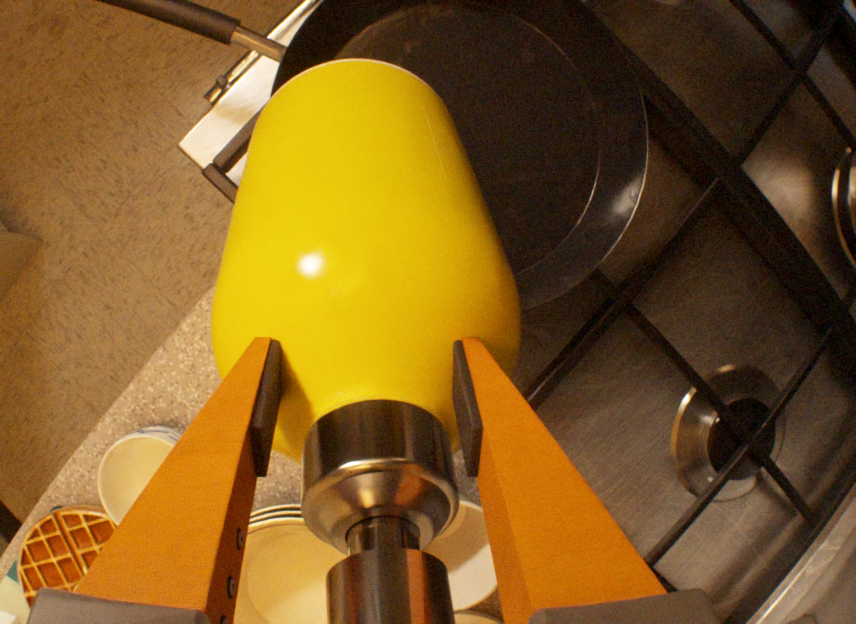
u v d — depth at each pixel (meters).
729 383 0.571
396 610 0.105
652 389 0.571
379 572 0.111
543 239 0.511
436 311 0.144
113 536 0.087
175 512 0.093
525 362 0.563
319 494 0.128
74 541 0.499
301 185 0.162
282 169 0.175
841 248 0.577
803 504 0.544
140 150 1.387
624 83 0.476
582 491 0.100
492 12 0.502
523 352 0.562
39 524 0.495
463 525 0.521
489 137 0.506
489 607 0.538
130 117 1.382
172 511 0.093
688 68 0.560
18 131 1.364
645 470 0.574
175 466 0.103
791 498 0.544
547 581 0.083
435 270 0.146
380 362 0.140
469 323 0.148
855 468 0.550
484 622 0.528
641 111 0.470
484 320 0.151
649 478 0.574
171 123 1.388
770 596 0.564
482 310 0.151
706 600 0.075
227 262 0.163
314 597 0.495
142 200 1.392
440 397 0.144
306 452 0.137
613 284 0.523
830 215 0.575
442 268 0.147
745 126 0.566
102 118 1.377
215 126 0.539
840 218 0.573
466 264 0.151
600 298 0.564
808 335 0.579
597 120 0.509
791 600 0.551
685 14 0.558
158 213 1.396
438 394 0.144
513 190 0.509
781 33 0.564
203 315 0.515
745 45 0.562
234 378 0.128
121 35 1.370
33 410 1.397
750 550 0.586
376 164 0.166
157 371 0.514
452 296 0.146
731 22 0.561
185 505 0.094
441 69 0.502
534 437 0.113
